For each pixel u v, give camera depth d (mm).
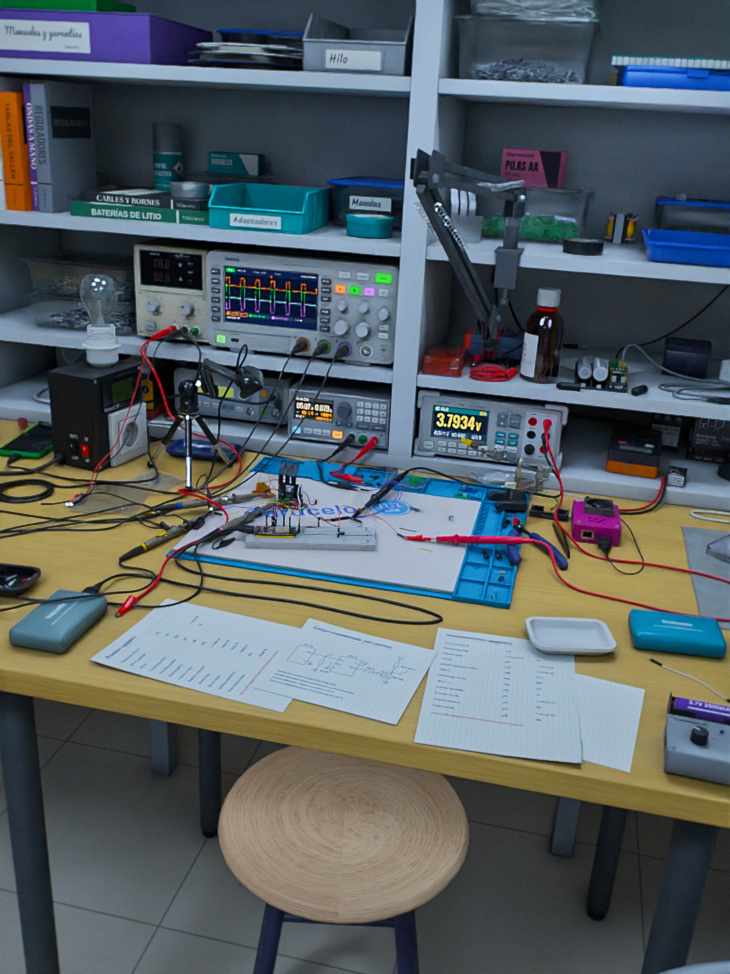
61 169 1515
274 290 1454
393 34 1486
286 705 871
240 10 1631
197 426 1572
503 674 941
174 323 1530
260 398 1569
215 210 1424
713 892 1678
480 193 1175
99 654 930
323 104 1656
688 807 788
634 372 1516
